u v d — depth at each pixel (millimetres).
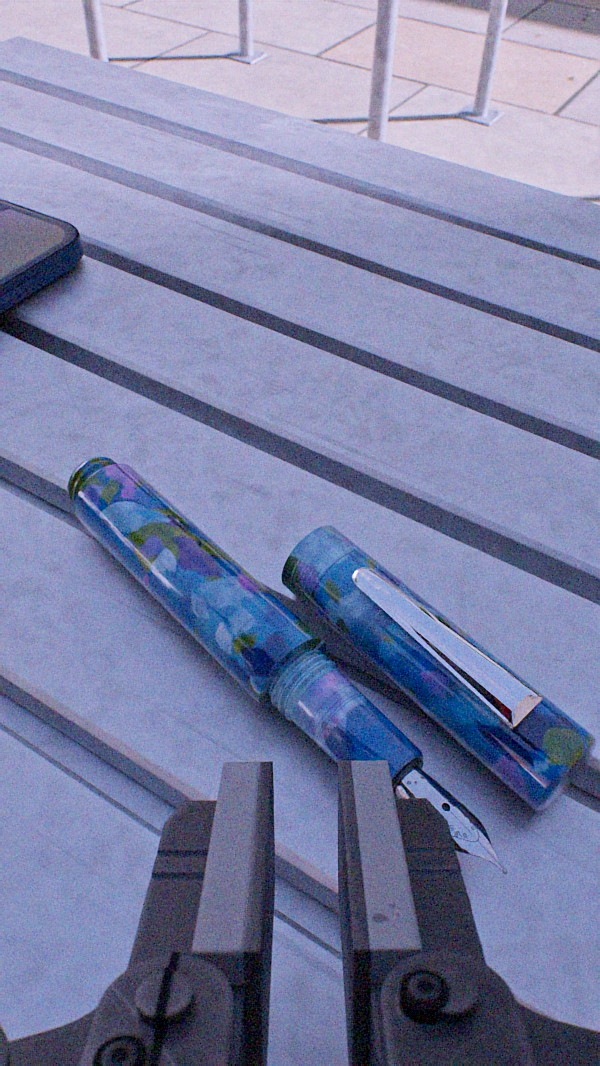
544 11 3473
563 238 311
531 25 3342
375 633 168
